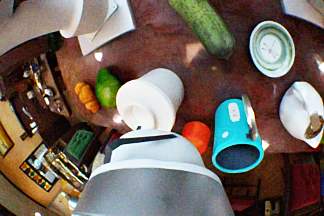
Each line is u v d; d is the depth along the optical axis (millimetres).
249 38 140
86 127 1966
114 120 412
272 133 208
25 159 1328
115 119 405
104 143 715
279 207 1085
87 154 806
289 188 278
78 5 119
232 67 183
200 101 248
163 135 76
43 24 86
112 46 247
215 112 247
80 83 335
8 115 987
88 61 303
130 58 251
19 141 1246
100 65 294
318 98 72
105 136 1985
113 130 782
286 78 137
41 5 58
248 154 162
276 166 940
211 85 219
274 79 153
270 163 960
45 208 1391
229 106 181
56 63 1282
